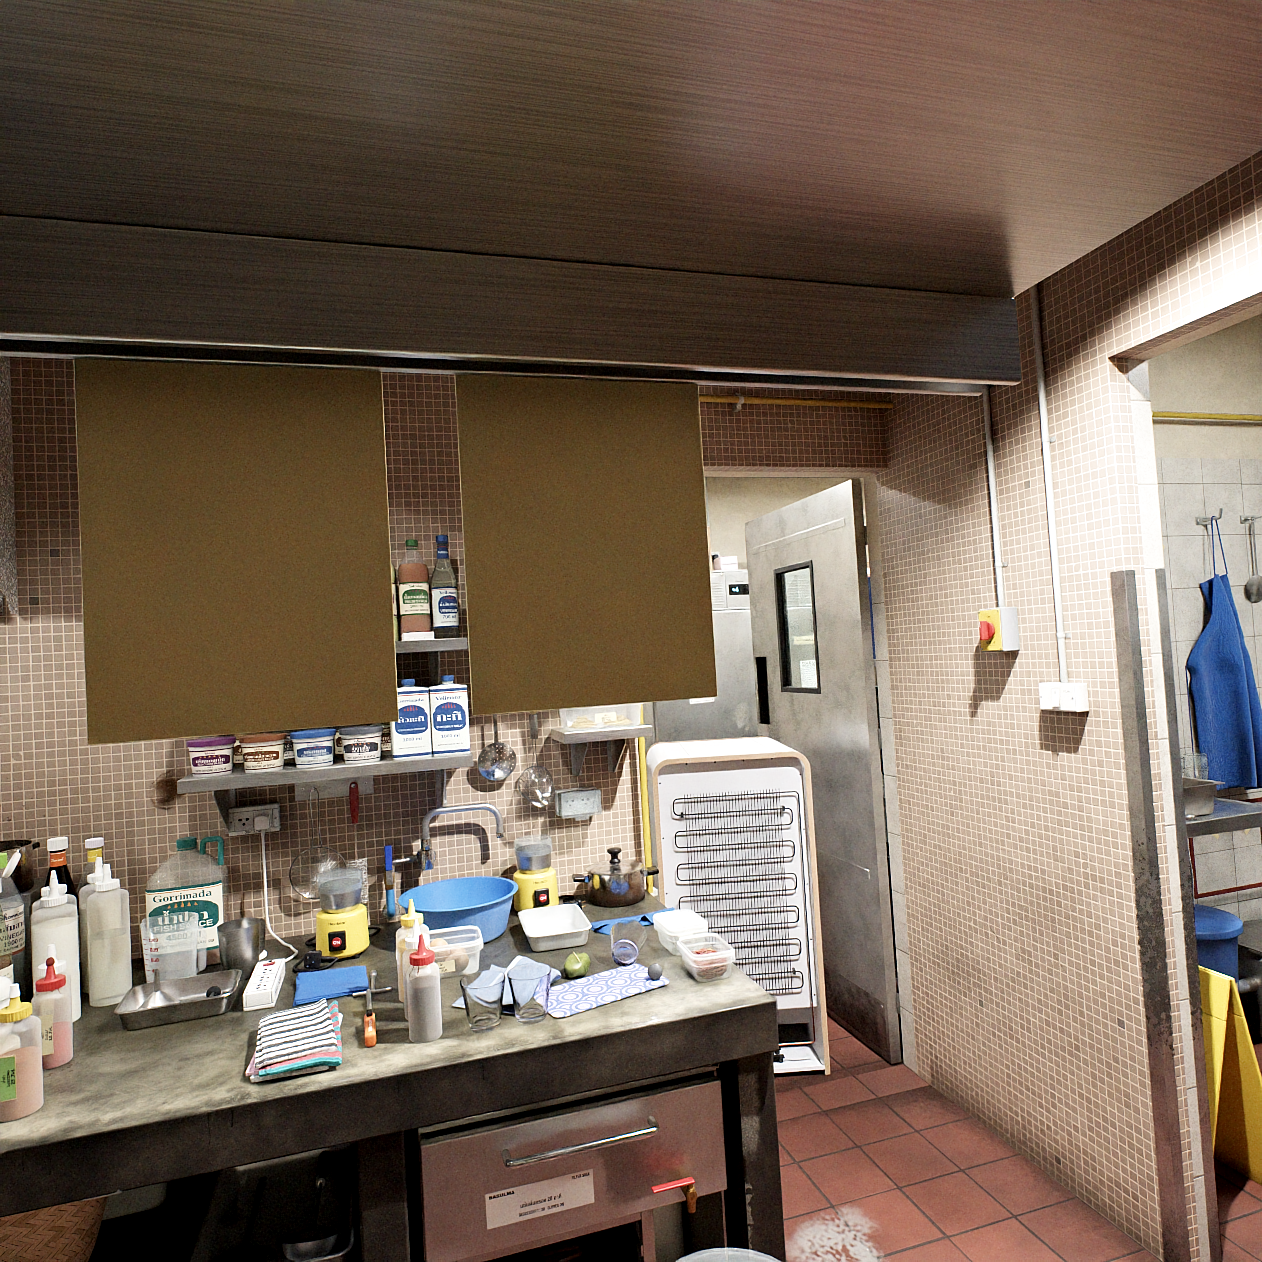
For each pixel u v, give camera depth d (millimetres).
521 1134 1516
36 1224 1354
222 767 1969
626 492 249
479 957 1941
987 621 2276
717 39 148
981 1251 1968
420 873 2287
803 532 3256
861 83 162
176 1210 1672
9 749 2026
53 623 2066
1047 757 2167
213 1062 1488
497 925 2049
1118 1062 1996
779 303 244
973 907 2473
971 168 193
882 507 2824
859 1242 2020
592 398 248
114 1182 1282
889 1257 1966
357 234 206
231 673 216
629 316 230
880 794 2887
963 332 262
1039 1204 2117
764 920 2864
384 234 207
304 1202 1671
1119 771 1955
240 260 202
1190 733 3104
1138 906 1917
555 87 158
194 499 215
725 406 2623
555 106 163
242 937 1881
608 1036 1515
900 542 2735
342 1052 1497
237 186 183
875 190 200
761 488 5909
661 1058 1542
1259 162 1586
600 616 245
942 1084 2655
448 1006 1672
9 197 182
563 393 245
